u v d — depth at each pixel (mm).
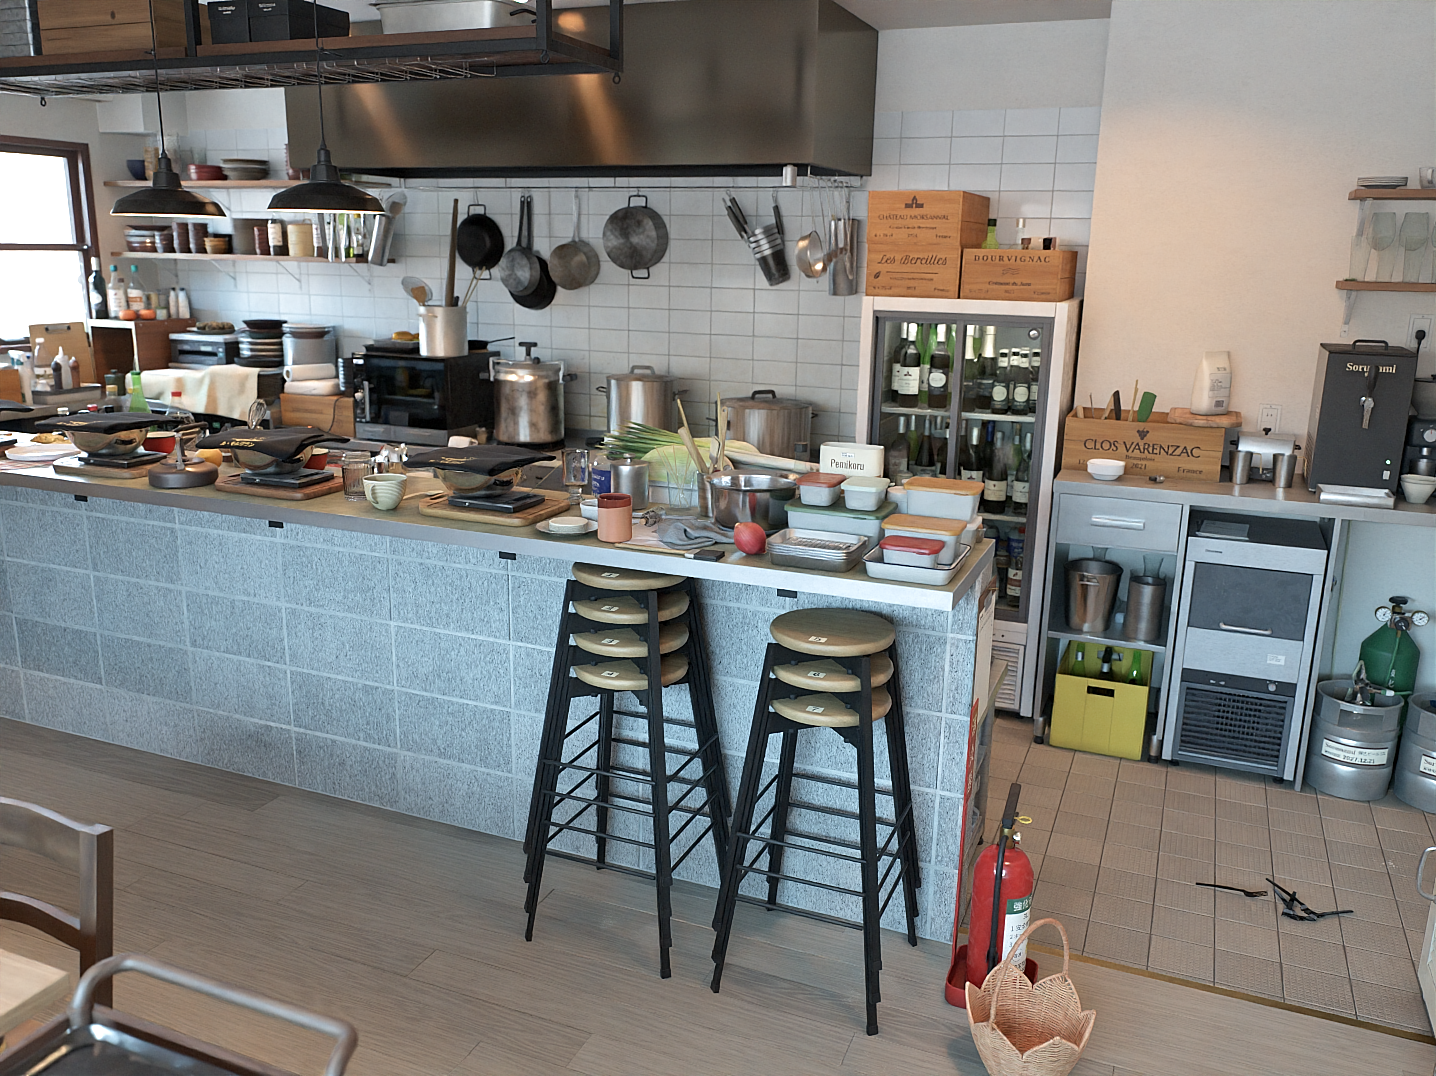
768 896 3019
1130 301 4123
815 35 3904
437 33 3092
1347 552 3997
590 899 3073
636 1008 2635
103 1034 1411
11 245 5492
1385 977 2801
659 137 4194
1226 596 3727
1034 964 2751
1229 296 3998
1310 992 2738
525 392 4945
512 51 3025
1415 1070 2482
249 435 3221
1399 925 3021
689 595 2971
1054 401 3979
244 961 2780
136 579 3741
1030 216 4482
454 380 5060
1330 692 3866
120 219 5994
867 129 4555
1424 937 2695
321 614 3467
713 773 2969
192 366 5889
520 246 5274
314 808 3533
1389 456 3564
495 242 5340
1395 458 3559
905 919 2934
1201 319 4047
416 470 3810
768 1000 2671
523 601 3174
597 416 5405
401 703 3422
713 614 2957
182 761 3833
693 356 5153
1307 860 3339
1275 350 3979
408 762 3462
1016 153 4453
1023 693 4245
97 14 3561
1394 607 3905
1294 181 3849
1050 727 4243
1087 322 4194
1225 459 4115
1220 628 3755
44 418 5421
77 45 3618
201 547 3598
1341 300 3871
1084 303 4184
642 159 4237
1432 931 2629
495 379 5000
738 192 4910
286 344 5757
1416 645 3914
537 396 4960
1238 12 3806
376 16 4463
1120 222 4080
